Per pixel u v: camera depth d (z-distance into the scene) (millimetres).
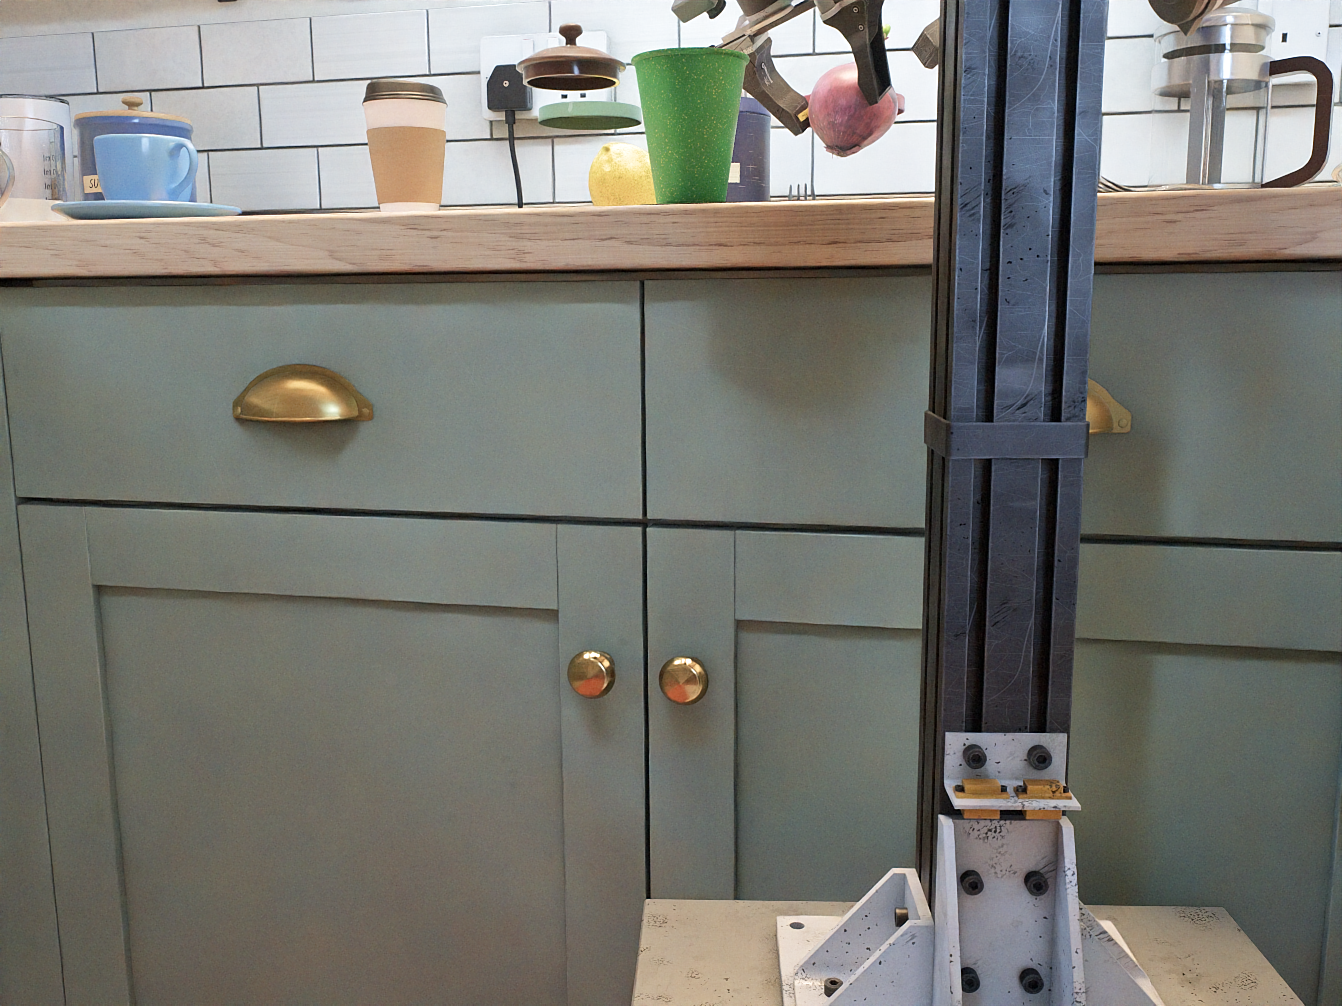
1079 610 779
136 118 1324
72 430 933
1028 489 553
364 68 1446
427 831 928
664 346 814
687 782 862
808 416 799
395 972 956
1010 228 534
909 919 631
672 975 692
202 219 857
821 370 792
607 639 858
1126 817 802
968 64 523
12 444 948
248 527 911
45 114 1403
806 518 811
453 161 1439
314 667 927
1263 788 778
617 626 855
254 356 886
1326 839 775
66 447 937
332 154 1473
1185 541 776
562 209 795
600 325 822
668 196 869
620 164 1111
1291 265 736
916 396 781
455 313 845
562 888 909
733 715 846
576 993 912
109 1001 1017
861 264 758
